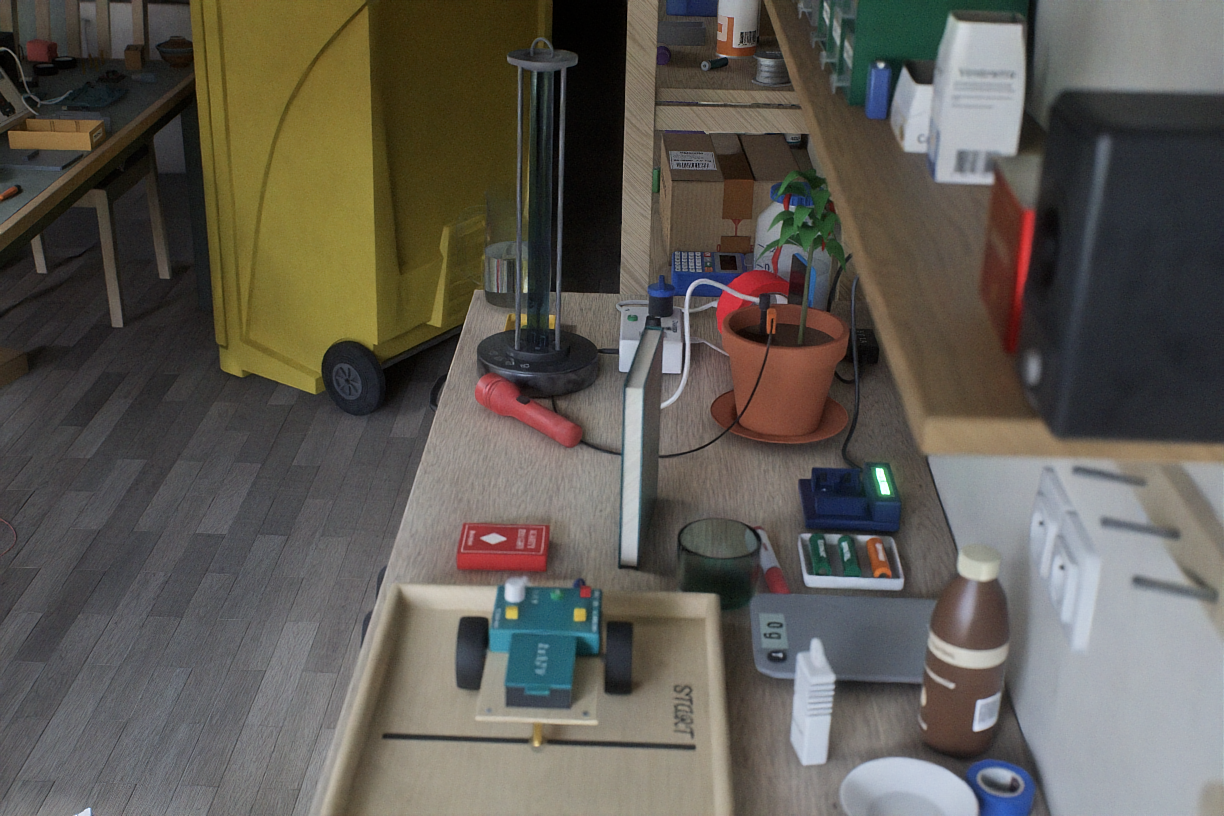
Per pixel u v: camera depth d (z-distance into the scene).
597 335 2.184
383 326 3.952
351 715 1.311
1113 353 0.748
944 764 1.314
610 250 5.310
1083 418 0.763
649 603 1.495
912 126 1.260
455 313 4.148
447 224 4.099
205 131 3.984
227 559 3.368
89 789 2.657
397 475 3.746
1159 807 1.010
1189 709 0.961
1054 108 0.772
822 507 1.682
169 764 2.722
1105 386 0.756
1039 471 1.334
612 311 2.271
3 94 3.750
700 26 2.583
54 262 5.083
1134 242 0.725
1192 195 0.715
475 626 1.359
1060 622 1.218
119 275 4.526
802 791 1.277
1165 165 0.709
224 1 3.811
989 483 1.520
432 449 1.843
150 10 5.643
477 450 1.843
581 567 1.599
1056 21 1.328
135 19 4.628
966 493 1.623
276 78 3.803
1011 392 0.829
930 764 1.274
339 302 3.976
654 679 1.403
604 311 2.270
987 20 1.191
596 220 5.613
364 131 3.727
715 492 1.757
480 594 1.497
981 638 1.271
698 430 1.906
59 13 5.737
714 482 1.780
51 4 5.724
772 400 1.848
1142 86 1.092
